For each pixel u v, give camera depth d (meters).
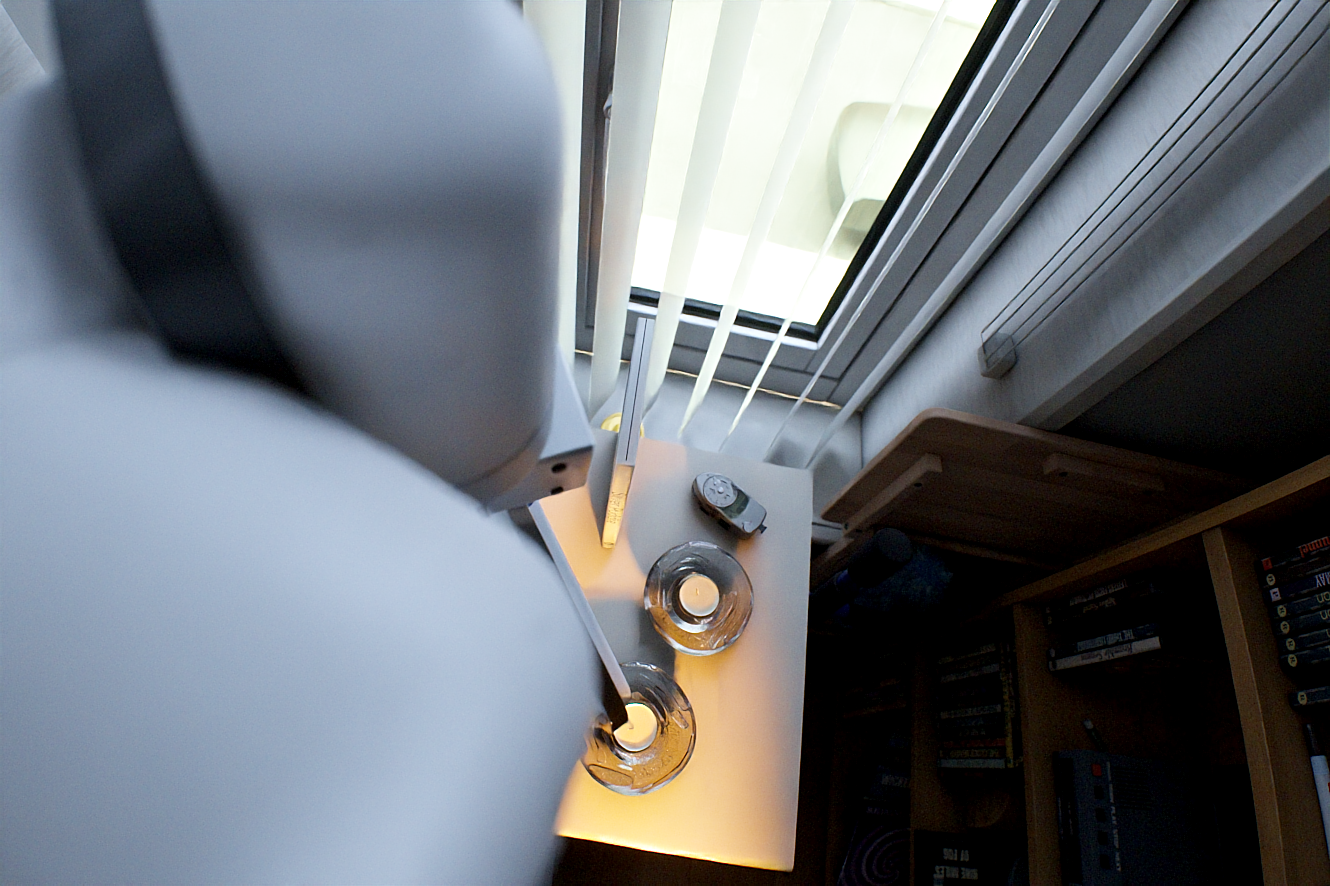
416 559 0.063
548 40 0.503
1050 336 0.622
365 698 0.050
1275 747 0.438
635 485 0.615
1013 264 0.718
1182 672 0.686
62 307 0.065
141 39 0.071
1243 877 0.586
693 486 0.613
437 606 0.059
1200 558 0.609
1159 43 0.517
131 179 0.063
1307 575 0.469
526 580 0.072
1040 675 0.766
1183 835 0.638
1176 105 0.488
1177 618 0.695
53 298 0.065
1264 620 0.495
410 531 0.066
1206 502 0.686
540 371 0.142
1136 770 0.672
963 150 0.512
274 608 0.053
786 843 0.473
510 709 0.055
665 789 0.483
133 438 0.058
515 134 0.083
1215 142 0.442
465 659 0.056
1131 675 0.730
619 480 0.436
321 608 0.054
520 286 0.101
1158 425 0.623
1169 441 0.644
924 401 0.888
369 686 0.051
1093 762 0.661
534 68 0.088
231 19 0.077
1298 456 0.621
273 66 0.075
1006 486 0.734
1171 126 0.455
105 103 0.066
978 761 0.863
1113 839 0.620
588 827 0.463
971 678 0.936
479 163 0.079
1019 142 0.630
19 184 0.068
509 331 0.109
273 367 0.082
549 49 0.511
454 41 0.082
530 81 0.086
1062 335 0.603
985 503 0.782
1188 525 0.572
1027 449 0.655
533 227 0.093
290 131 0.071
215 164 0.069
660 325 0.795
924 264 0.806
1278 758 0.433
